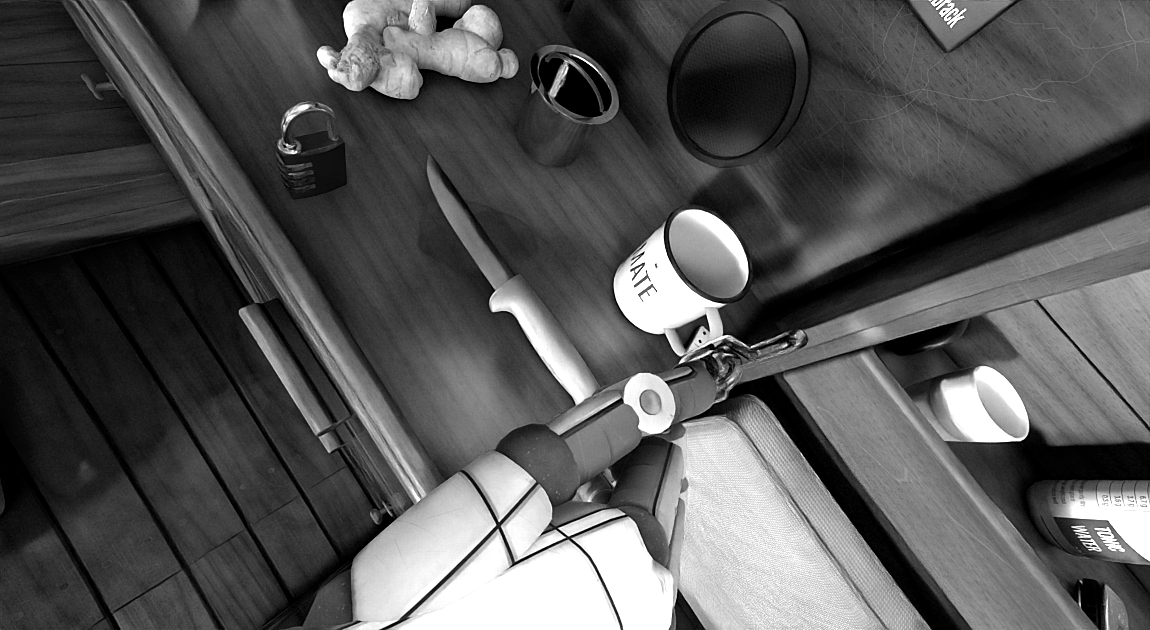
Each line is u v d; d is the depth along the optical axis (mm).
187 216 1056
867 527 458
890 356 443
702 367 130
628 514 100
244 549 915
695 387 125
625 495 106
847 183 366
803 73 349
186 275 1043
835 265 403
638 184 467
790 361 398
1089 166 276
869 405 363
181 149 389
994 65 283
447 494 89
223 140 283
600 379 365
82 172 838
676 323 375
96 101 751
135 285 999
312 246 309
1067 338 418
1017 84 280
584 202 427
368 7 358
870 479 394
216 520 914
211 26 336
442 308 331
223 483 943
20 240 892
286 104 338
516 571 81
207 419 965
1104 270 239
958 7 278
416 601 74
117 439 900
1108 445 434
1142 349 390
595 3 461
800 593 451
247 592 896
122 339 957
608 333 385
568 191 424
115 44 308
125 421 914
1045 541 432
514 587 78
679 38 413
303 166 289
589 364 366
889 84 321
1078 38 259
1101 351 407
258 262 352
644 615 85
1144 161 248
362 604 74
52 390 892
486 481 91
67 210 887
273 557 929
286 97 340
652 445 126
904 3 299
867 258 381
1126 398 411
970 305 284
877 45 316
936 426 391
